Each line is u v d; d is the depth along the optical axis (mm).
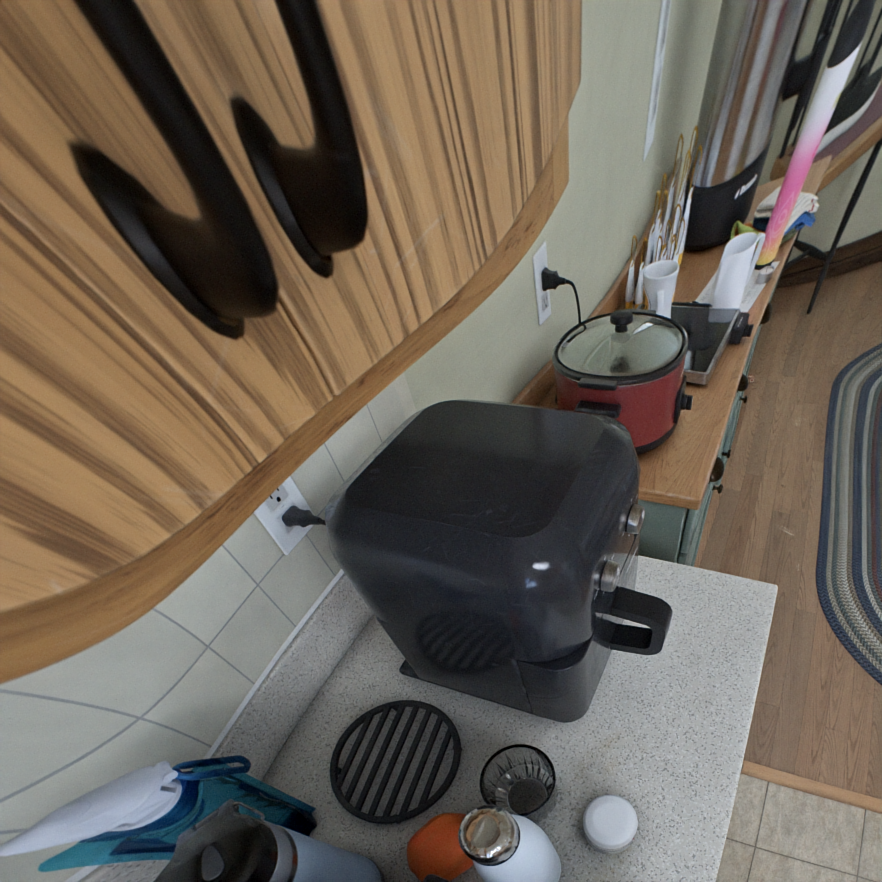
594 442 448
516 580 390
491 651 499
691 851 546
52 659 172
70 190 155
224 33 186
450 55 263
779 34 1369
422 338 285
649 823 566
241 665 559
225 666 536
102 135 161
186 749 513
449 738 626
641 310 946
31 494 147
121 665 436
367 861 528
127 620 181
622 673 678
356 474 460
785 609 1823
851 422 2465
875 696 1601
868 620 1764
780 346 2968
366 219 181
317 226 186
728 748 608
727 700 644
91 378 152
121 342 156
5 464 145
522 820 384
